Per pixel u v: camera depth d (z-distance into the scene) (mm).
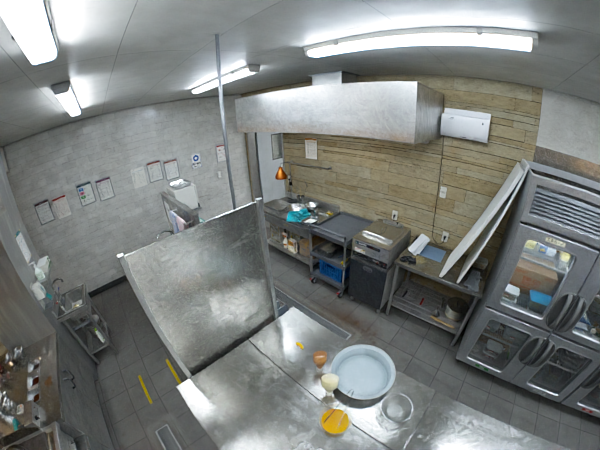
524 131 1499
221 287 1320
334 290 3160
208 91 2904
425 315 2383
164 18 571
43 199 2078
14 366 920
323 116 2004
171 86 1953
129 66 978
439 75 1836
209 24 727
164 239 992
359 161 2892
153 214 3469
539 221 1106
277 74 2223
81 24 383
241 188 4641
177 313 1137
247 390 1216
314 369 1350
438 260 2282
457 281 1929
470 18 571
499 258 1708
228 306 1398
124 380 1820
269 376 1309
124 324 2515
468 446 771
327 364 1378
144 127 2934
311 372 1331
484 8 465
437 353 2124
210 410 1079
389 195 2782
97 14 377
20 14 148
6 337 970
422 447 837
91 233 2749
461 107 1831
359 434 959
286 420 1053
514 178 1348
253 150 4449
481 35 631
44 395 847
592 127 1012
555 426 1023
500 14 463
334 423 1000
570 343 1041
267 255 1488
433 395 1093
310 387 1238
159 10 503
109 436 1177
